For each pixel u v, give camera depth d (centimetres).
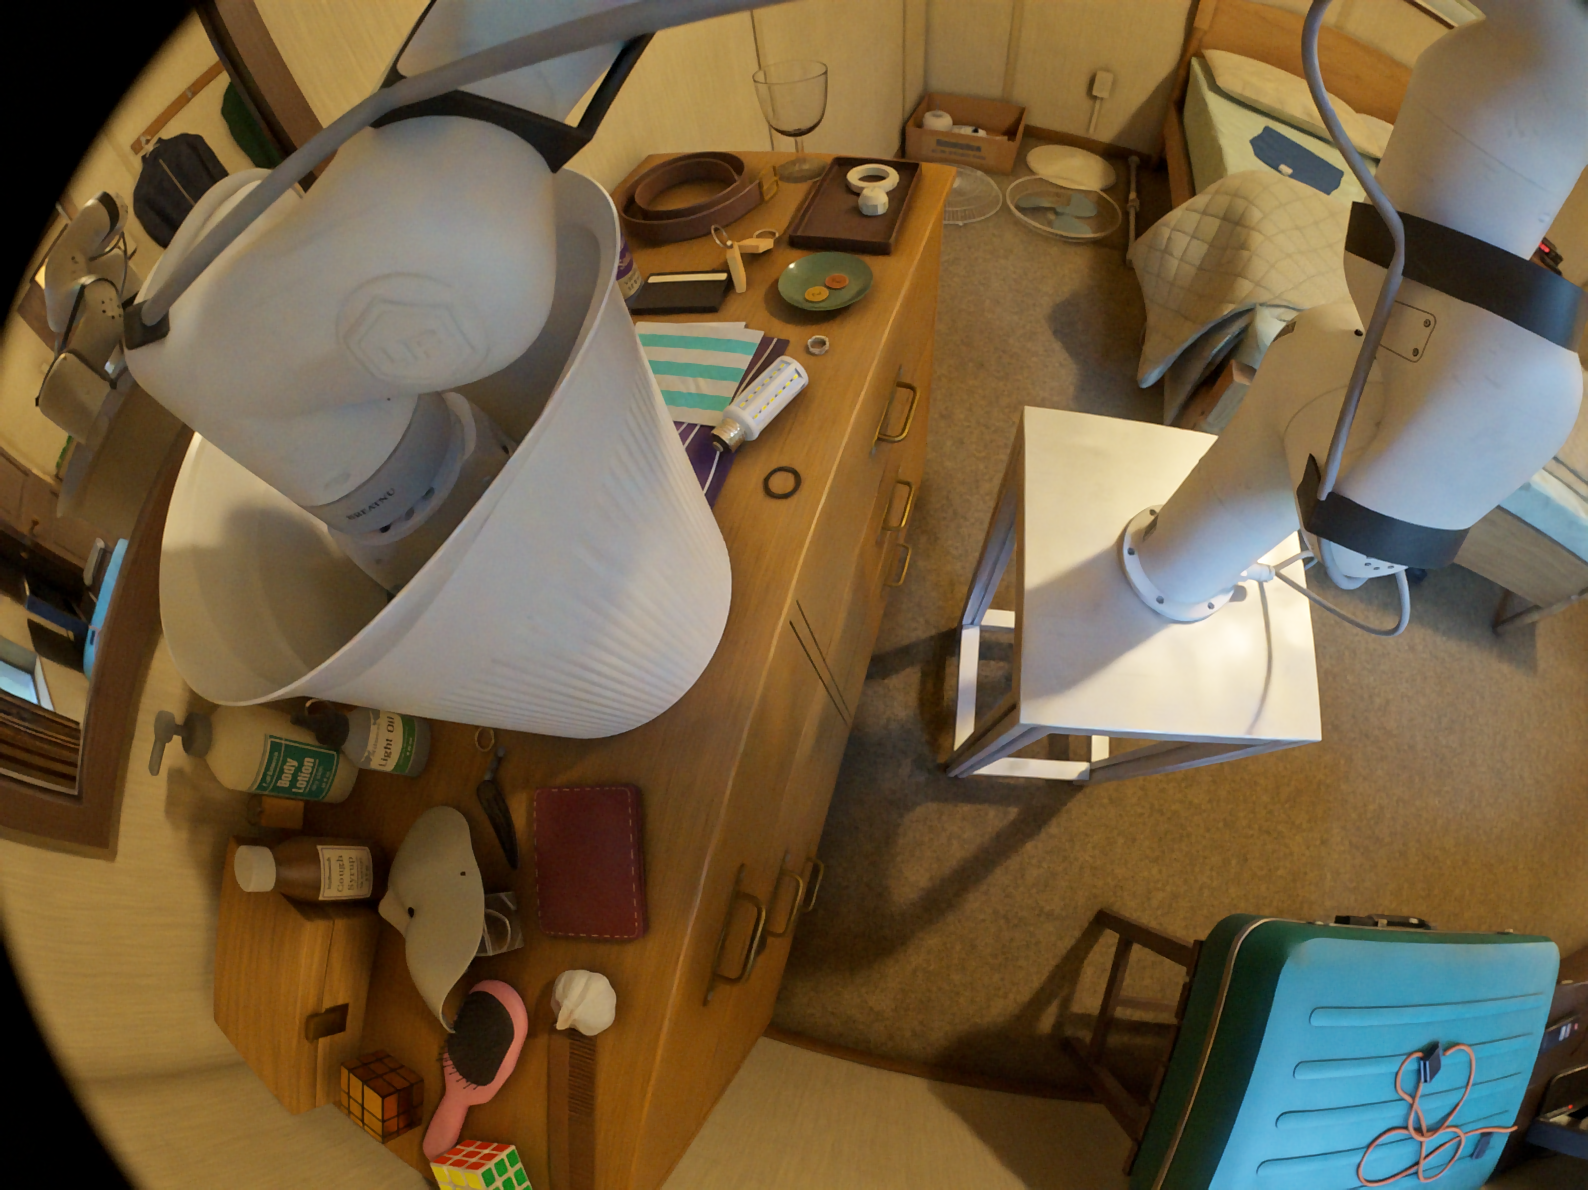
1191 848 117.9
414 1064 32.3
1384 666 129.8
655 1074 34.1
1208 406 104.2
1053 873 117.1
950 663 130.8
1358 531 23.2
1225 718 49.2
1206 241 105.8
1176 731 48.9
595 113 11.8
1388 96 113.1
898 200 59.5
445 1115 29.8
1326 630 132.9
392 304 8.7
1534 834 112.8
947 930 113.9
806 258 54.4
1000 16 148.1
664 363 51.2
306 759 33.6
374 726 34.4
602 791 38.8
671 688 39.3
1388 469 19.7
